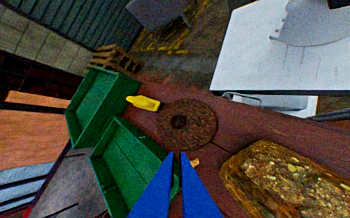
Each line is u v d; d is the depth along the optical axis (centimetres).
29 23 158.3
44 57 183.7
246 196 13.7
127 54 179.4
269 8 32.5
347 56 21.1
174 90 36.7
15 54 166.5
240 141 22.2
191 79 133.0
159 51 192.0
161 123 32.8
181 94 34.5
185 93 33.7
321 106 68.6
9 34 152.1
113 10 214.2
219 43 126.0
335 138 15.9
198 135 25.4
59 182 264.4
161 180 6.1
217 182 22.2
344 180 12.0
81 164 228.5
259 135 20.8
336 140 15.8
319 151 16.3
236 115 24.0
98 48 216.6
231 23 38.4
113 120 43.7
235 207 19.6
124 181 35.7
